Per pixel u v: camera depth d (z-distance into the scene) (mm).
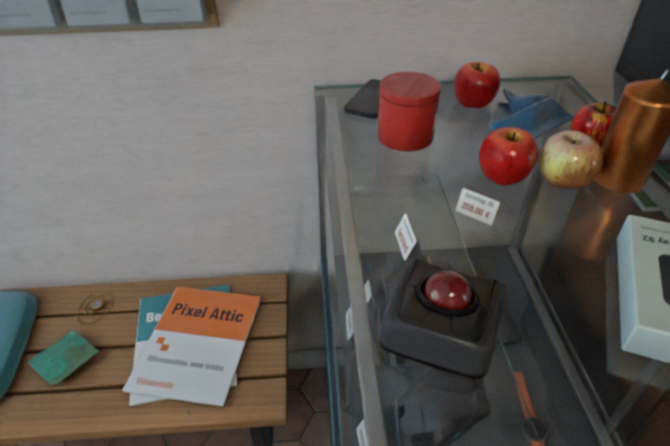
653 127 616
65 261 1215
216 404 974
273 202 1139
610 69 978
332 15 874
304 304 1381
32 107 949
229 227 1179
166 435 1411
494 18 897
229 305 1160
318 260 1272
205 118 988
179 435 1411
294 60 923
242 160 1059
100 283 1273
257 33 886
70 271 1238
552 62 960
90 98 945
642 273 516
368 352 507
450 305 483
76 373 1040
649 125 615
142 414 970
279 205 1146
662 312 478
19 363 1060
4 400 995
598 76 986
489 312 492
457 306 484
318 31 891
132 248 1202
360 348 511
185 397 985
